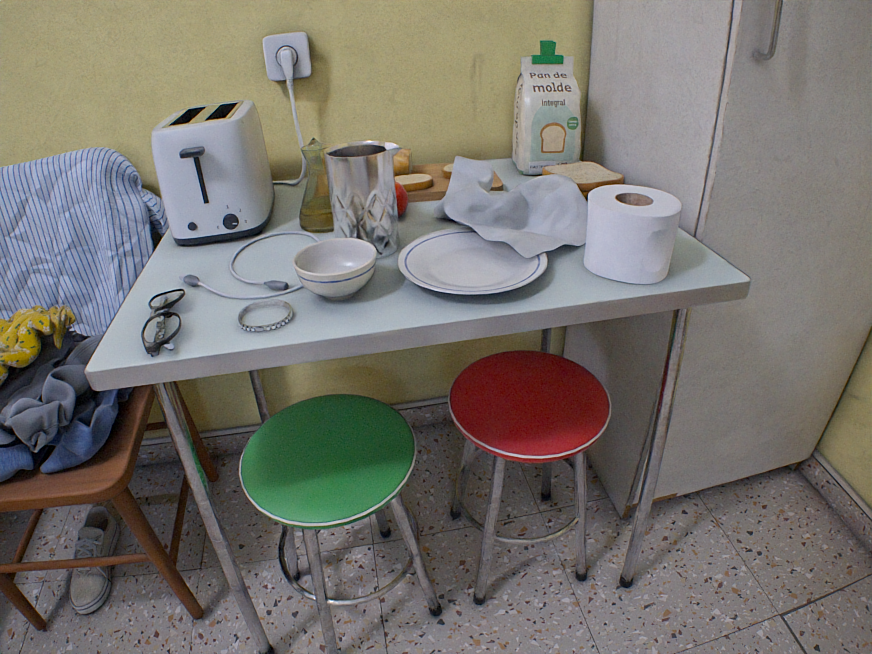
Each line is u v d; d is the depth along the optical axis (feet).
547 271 2.215
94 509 3.811
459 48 3.281
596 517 3.960
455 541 3.849
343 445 2.715
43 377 2.591
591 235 2.128
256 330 1.898
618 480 3.920
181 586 3.083
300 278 1.990
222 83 3.114
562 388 3.028
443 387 4.761
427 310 1.987
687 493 4.084
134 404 3.027
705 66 2.309
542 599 3.418
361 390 4.602
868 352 3.393
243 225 2.585
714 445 3.573
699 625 3.151
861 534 3.489
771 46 2.004
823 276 2.924
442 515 4.055
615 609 3.314
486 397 2.991
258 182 2.608
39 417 2.327
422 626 3.295
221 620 3.326
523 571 3.609
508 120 3.597
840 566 3.356
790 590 3.265
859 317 3.204
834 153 2.473
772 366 3.255
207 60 3.022
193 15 2.866
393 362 4.508
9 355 2.389
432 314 1.962
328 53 3.150
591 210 2.090
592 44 3.345
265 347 1.825
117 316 2.047
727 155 2.370
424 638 3.225
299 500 2.419
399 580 2.895
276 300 2.044
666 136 2.739
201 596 3.475
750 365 3.199
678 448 3.494
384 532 3.848
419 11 3.115
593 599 3.390
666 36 2.552
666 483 3.693
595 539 3.794
